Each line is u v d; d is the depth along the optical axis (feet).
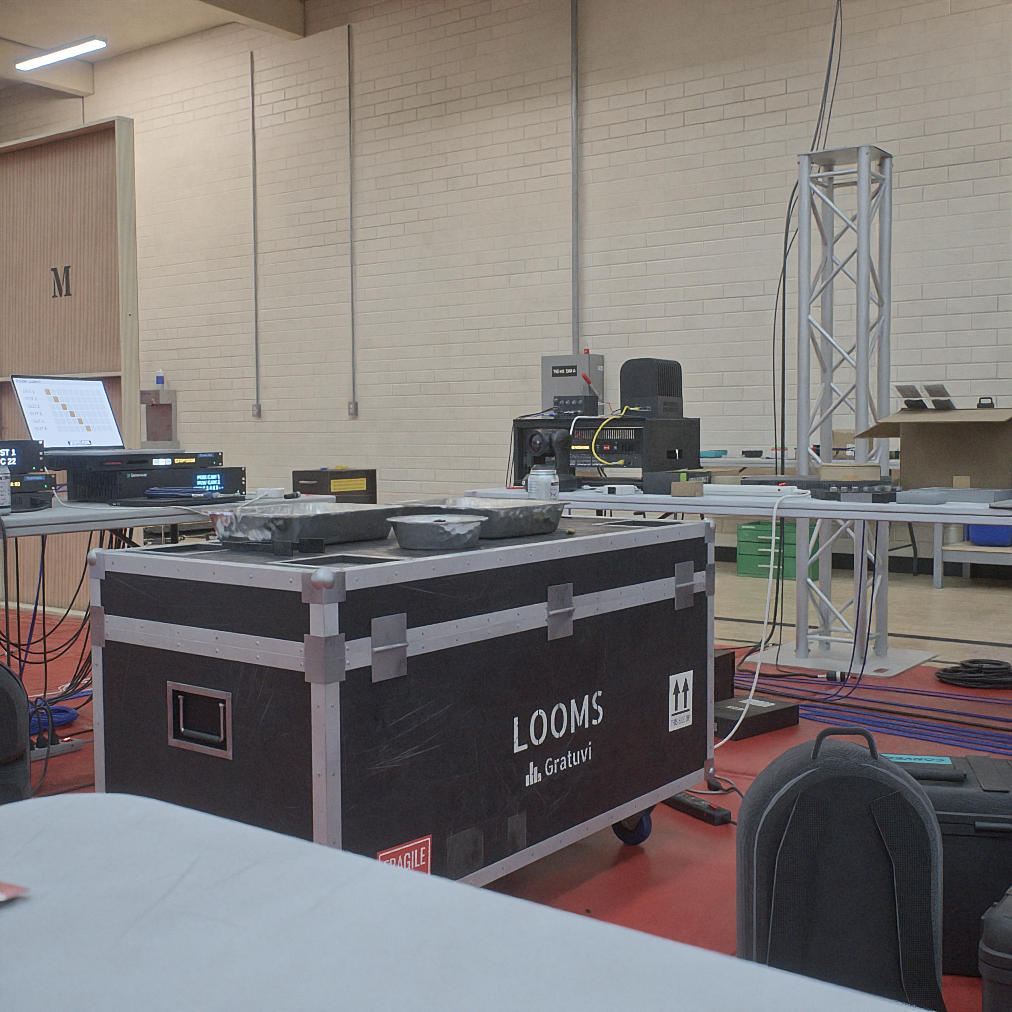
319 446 36.036
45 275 21.155
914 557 25.585
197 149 38.507
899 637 18.201
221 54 37.662
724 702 13.015
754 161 27.676
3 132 44.545
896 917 6.026
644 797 8.536
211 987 1.518
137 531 19.871
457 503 8.959
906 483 12.081
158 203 39.722
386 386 34.405
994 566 25.021
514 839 7.369
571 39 30.027
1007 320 24.682
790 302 27.340
